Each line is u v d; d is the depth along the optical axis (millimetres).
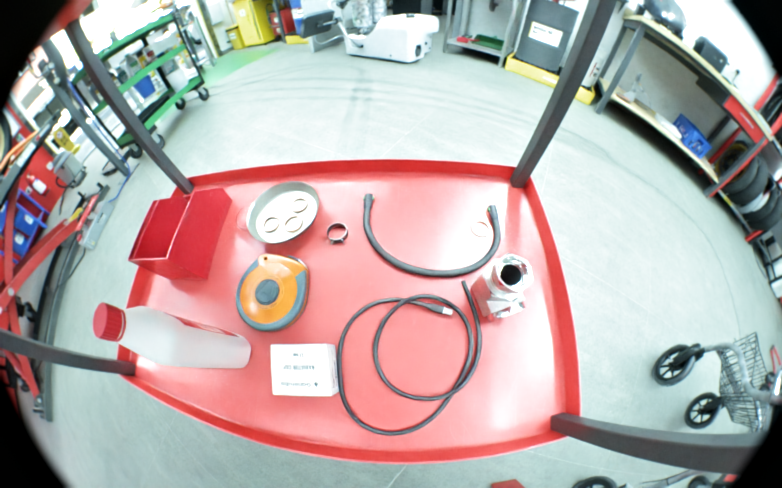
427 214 441
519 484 323
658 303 558
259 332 332
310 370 270
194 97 1423
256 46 2250
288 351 281
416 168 481
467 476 374
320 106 1073
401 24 1104
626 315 552
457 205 451
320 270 387
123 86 544
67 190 1060
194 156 937
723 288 540
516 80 1336
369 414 280
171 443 340
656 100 1053
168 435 352
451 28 2304
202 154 937
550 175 835
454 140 915
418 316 351
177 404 236
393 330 341
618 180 858
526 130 987
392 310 345
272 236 401
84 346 412
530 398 282
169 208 375
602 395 441
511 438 252
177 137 1076
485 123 993
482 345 328
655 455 72
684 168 1050
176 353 168
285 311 327
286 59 1627
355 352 324
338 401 288
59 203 964
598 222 728
